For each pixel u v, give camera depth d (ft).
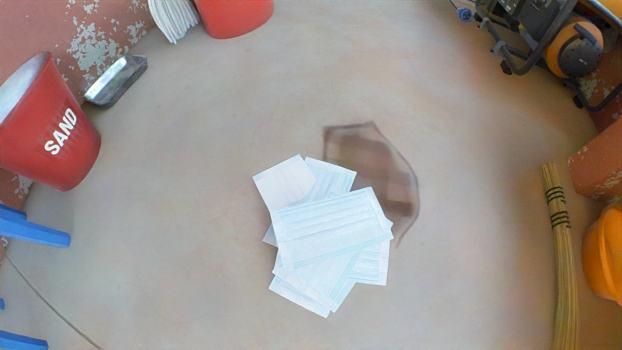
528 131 1.630
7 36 0.769
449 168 1.438
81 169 1.329
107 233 1.198
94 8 1.513
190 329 0.988
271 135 1.540
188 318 1.015
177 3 1.922
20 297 0.885
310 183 1.346
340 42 2.066
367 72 1.855
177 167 1.426
